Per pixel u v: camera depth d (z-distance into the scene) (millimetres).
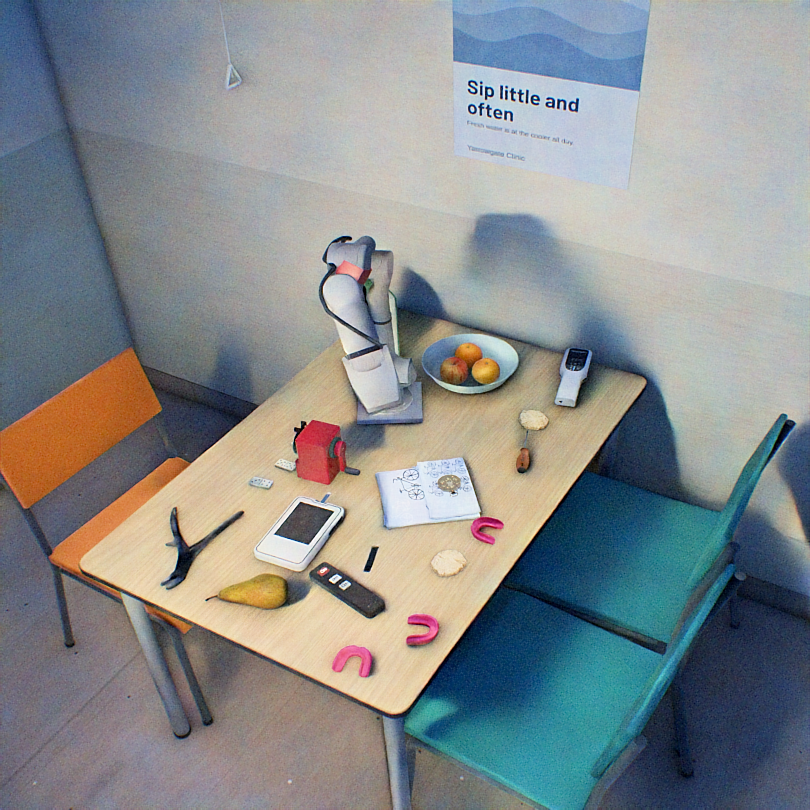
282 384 3296
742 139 2008
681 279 2283
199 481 2241
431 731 2041
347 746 2506
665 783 2398
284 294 3007
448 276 2633
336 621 1918
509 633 2228
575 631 2228
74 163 3084
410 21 2216
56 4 2725
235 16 2448
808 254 2091
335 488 2208
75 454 2424
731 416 2457
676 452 2620
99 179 3103
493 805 2370
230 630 1910
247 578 2011
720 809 2343
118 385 2491
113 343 3505
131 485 3285
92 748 2526
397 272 2716
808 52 1844
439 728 2046
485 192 2404
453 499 2150
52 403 2349
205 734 2546
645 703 1653
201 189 2899
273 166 2699
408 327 2690
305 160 2628
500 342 2529
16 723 2591
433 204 2506
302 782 2433
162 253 3178
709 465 2591
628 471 2751
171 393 3663
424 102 2330
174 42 2599
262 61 2493
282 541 2053
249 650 1885
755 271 2177
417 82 2306
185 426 3515
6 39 2737
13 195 2933
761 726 2510
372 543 2075
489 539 2067
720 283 2239
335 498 2183
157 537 2109
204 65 2597
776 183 2030
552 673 2143
